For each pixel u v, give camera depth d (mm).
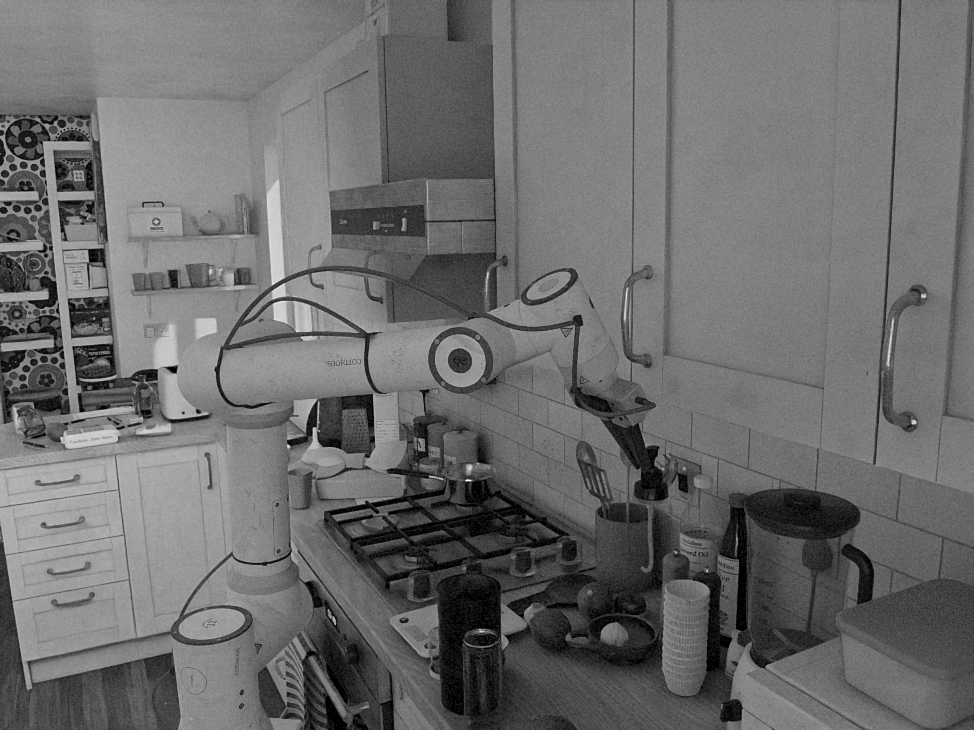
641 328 1174
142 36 3066
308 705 1938
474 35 2221
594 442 1890
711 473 1545
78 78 3878
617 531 1633
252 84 4250
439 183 1470
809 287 908
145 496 2981
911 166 772
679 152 1076
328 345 1015
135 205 4647
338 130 2333
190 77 3980
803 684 852
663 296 1124
